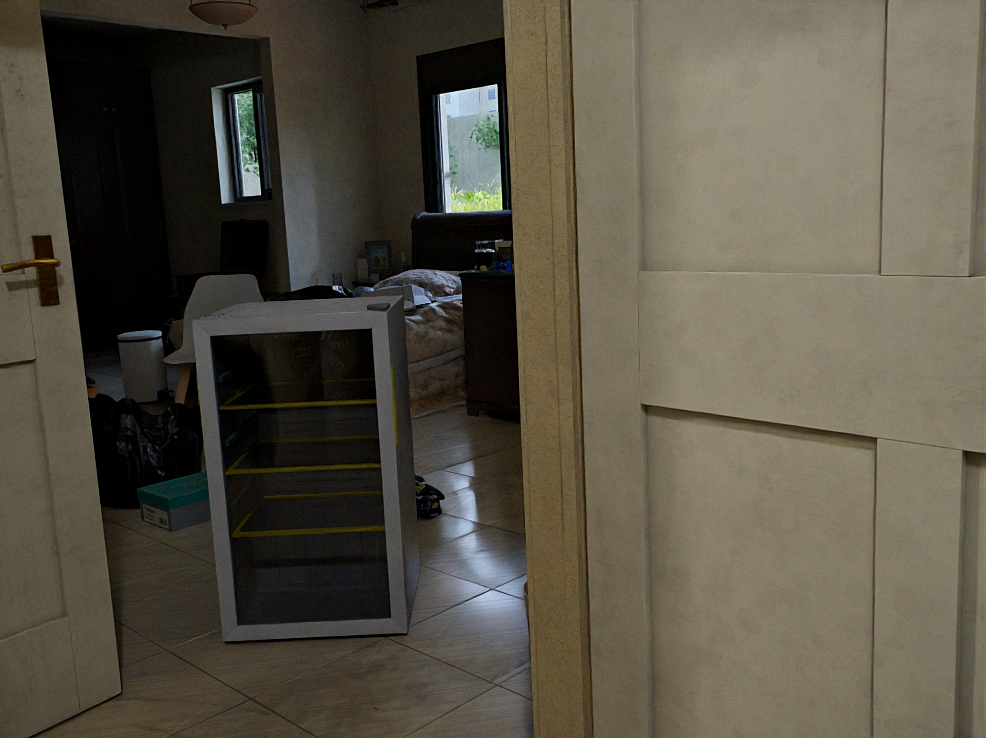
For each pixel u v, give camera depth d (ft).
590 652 4.946
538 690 5.260
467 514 11.447
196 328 7.734
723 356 3.923
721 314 3.900
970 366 3.220
